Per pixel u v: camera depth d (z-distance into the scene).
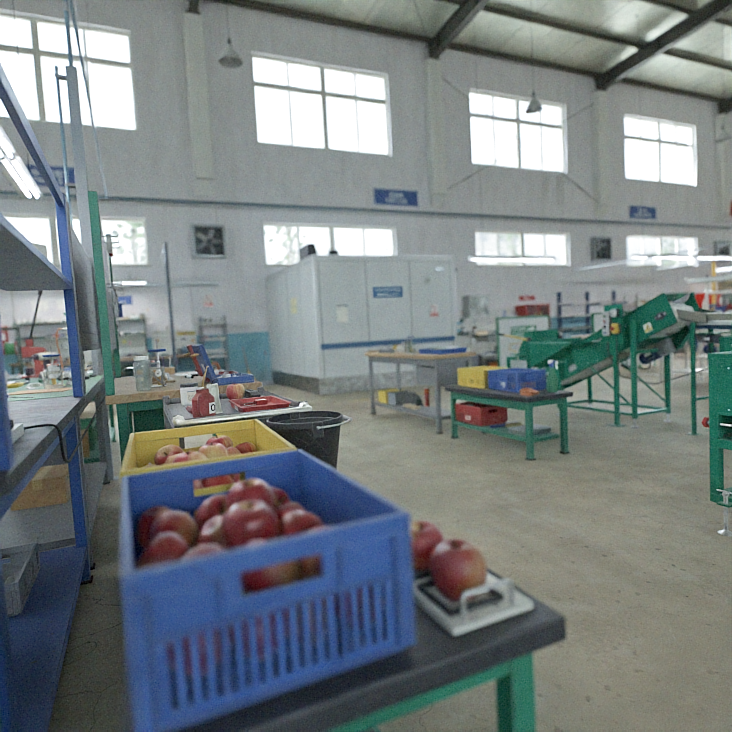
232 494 0.910
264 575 0.702
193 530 0.881
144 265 11.063
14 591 1.755
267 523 0.807
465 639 0.746
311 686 0.665
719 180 18.507
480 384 4.909
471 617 0.781
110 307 3.062
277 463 1.111
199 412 1.791
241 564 0.614
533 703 0.810
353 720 0.650
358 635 0.692
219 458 1.100
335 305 9.161
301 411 1.801
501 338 9.340
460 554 0.814
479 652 0.726
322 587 0.668
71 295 2.295
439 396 5.231
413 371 9.853
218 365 11.508
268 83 12.105
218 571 0.603
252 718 0.615
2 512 1.048
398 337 9.697
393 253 13.603
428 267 9.902
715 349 7.861
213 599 0.610
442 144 13.666
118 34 10.808
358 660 0.690
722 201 18.470
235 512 0.804
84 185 3.990
